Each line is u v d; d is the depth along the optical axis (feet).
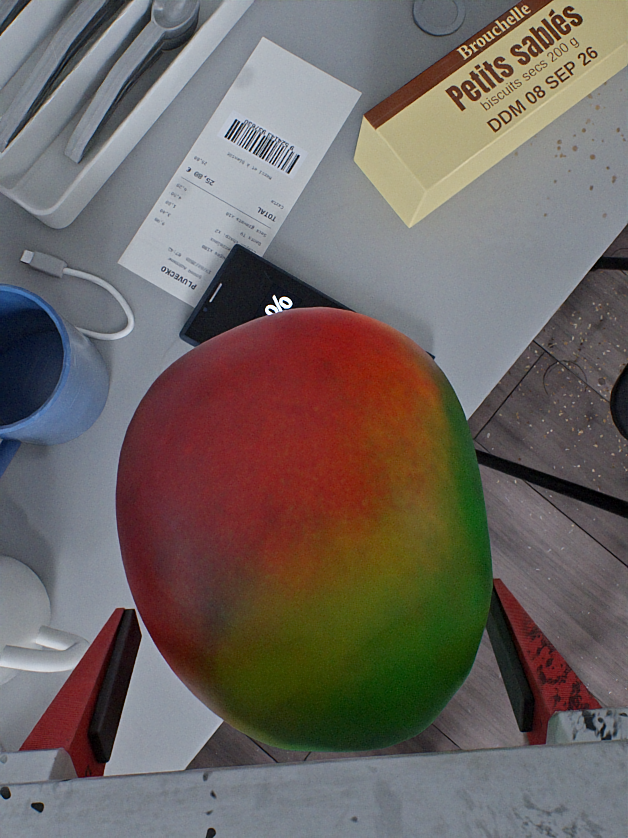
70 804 0.254
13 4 1.492
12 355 1.475
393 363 0.424
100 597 1.440
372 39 1.622
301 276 1.544
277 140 1.580
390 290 1.548
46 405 1.180
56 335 1.484
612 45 1.437
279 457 0.376
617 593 3.837
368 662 0.347
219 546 0.368
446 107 1.404
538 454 3.915
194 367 0.438
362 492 0.366
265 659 0.353
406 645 0.351
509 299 1.558
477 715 3.724
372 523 0.360
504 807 0.239
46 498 1.460
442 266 1.561
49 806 0.254
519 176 1.595
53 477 1.466
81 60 1.461
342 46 1.617
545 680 0.362
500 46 1.426
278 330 0.443
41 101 1.532
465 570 0.376
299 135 1.584
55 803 0.254
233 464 0.381
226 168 1.567
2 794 0.259
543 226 1.583
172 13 1.528
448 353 1.536
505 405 3.942
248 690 0.360
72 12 1.584
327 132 1.587
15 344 1.478
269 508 0.365
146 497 0.405
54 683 1.415
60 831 0.245
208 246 1.543
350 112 1.597
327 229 1.560
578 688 0.355
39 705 1.408
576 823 0.233
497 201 1.586
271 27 1.615
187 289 1.528
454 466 0.401
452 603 0.364
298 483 0.368
